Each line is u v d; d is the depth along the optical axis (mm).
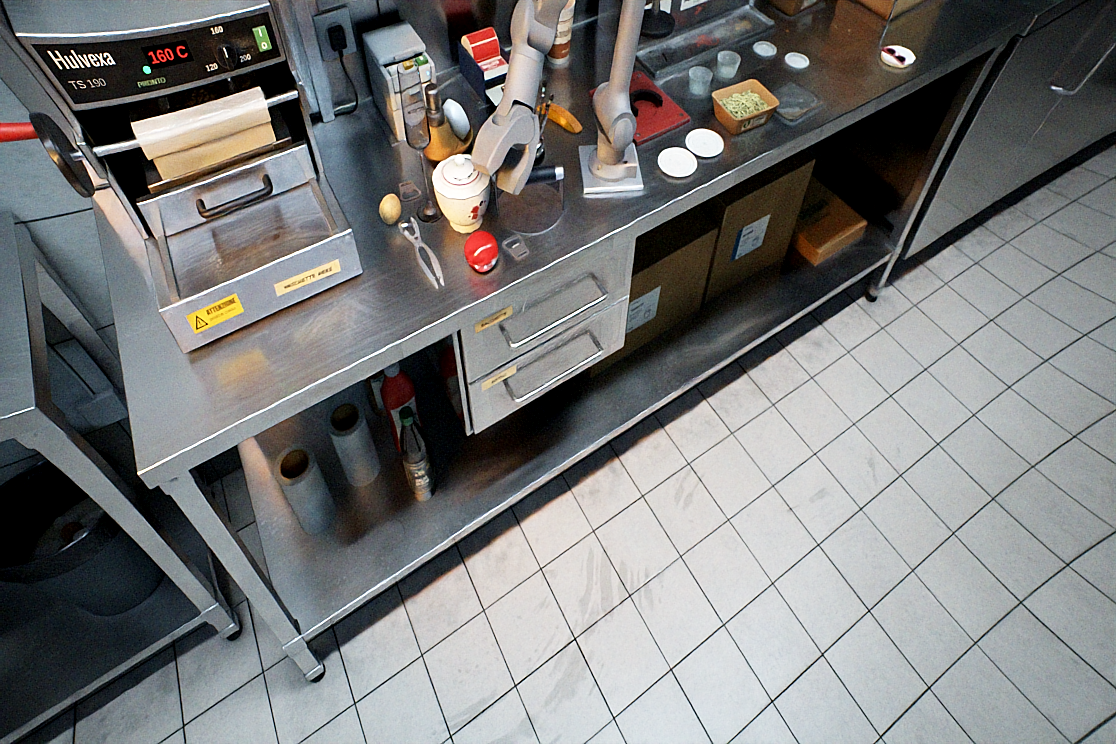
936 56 1684
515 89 1134
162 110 1088
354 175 1383
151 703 1650
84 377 1583
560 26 1583
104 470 1224
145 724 1625
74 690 1523
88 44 932
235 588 1812
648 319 1957
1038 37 1895
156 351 1100
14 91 1216
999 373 2279
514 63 1130
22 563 1500
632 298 1839
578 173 1397
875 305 2460
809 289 2187
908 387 2239
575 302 1367
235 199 1103
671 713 1640
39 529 1543
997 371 2284
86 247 1421
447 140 1315
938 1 1849
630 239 1333
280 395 1050
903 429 2140
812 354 2319
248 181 1134
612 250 1338
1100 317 2428
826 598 1813
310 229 1127
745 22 1782
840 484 2022
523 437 1835
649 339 2037
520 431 1847
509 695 1659
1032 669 1728
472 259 1184
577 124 1472
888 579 1847
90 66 944
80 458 1172
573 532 1914
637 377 1964
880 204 2365
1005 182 2483
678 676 1690
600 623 1765
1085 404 2208
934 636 1759
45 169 1314
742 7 1812
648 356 2012
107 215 1296
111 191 1339
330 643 1729
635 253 1829
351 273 1181
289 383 1064
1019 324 2411
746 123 1461
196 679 1677
